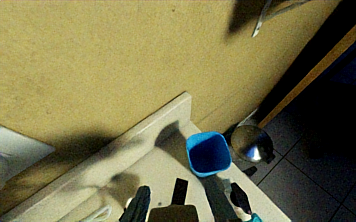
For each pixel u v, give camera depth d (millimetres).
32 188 199
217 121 635
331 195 1013
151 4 135
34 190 204
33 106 130
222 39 243
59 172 212
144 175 301
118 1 117
